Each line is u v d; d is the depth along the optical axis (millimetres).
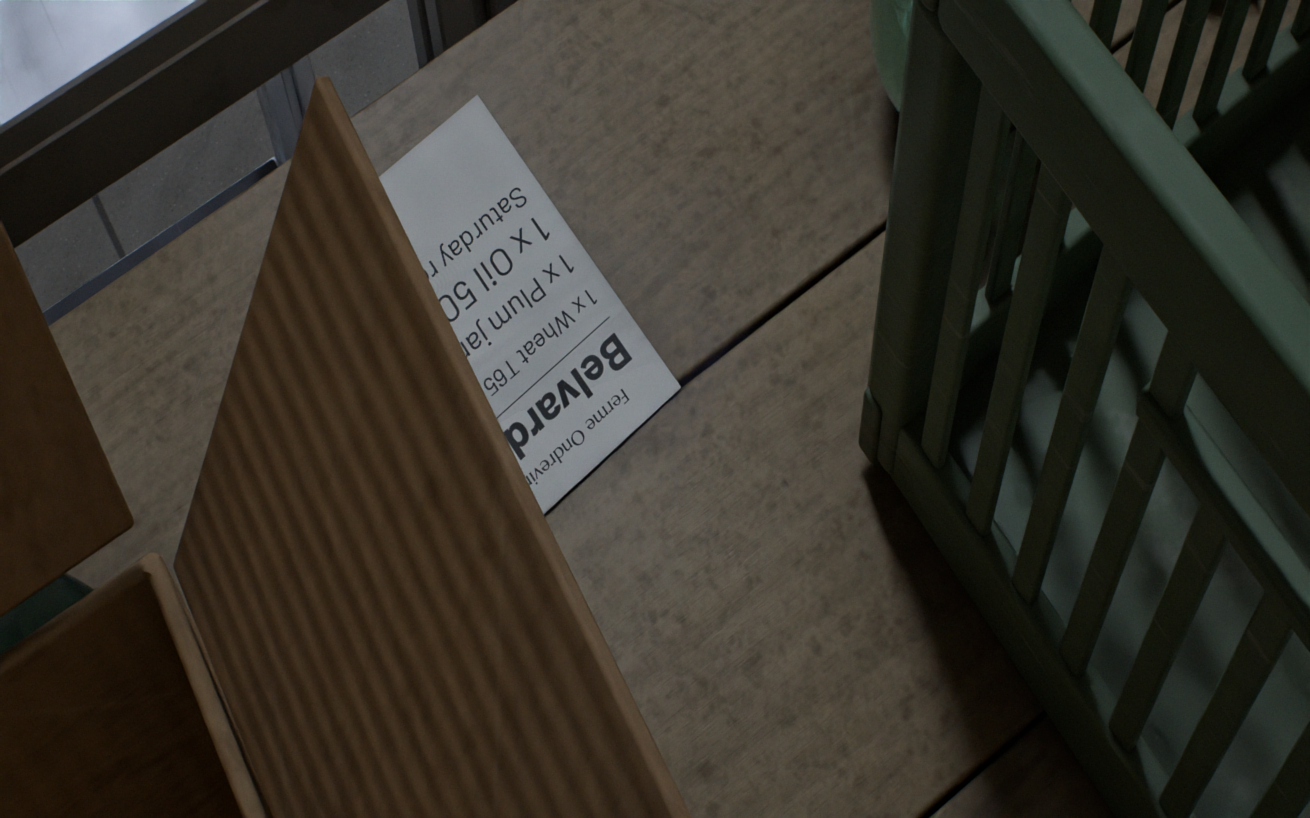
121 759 418
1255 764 554
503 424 612
